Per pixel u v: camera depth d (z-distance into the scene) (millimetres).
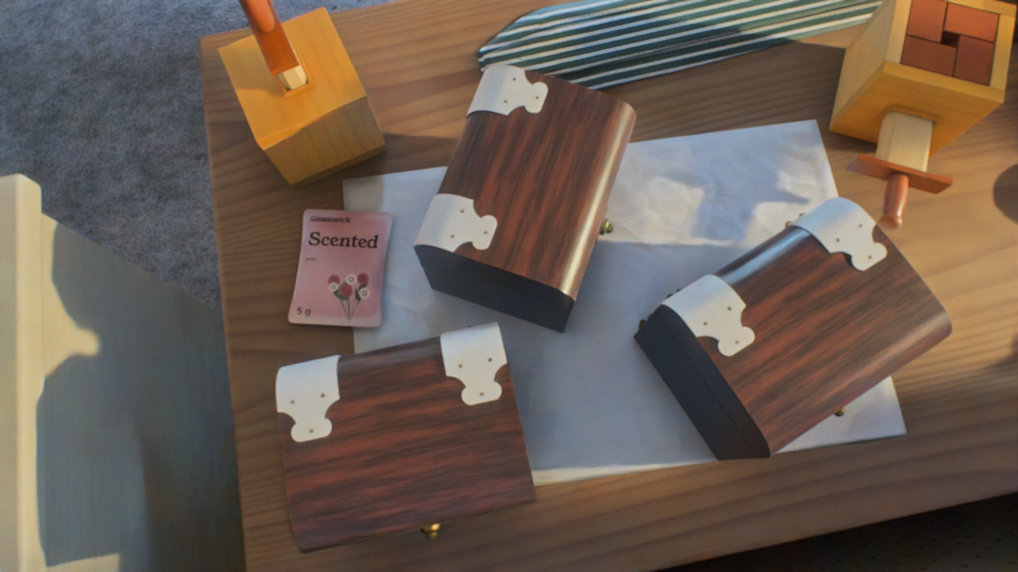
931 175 461
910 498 451
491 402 363
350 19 561
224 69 550
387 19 561
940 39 466
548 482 458
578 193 397
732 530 447
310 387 367
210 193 1087
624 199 513
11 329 411
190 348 667
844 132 521
